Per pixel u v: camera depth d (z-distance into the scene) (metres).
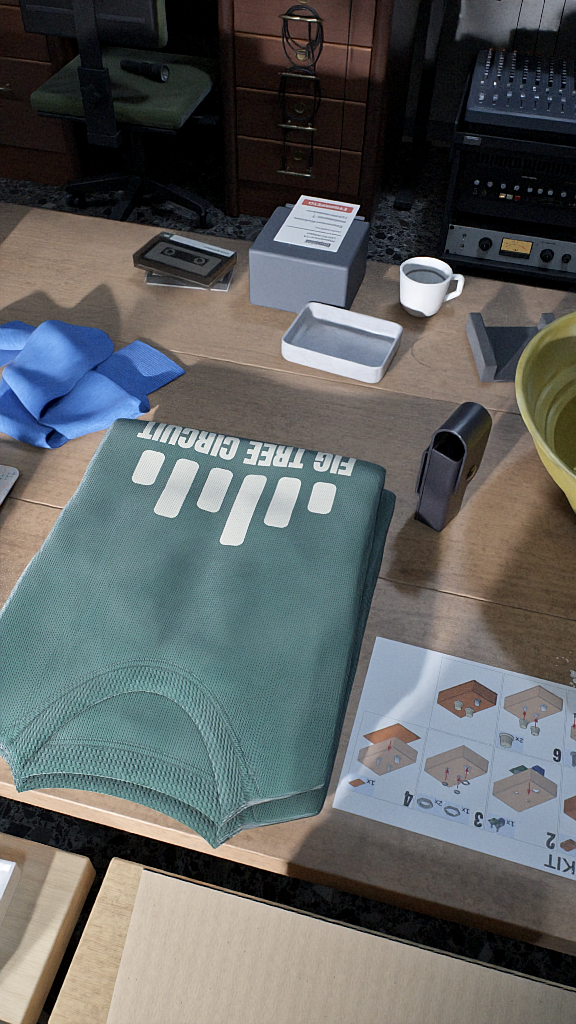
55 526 0.674
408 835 0.548
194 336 0.919
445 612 0.672
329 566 0.654
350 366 0.859
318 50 2.215
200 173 2.699
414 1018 0.378
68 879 0.561
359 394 0.857
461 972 0.379
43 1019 0.927
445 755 0.587
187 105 2.240
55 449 0.790
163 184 2.542
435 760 0.584
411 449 0.803
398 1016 0.379
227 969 0.392
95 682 0.585
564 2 2.571
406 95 2.887
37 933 0.538
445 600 0.680
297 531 0.682
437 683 0.626
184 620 0.621
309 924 0.390
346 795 0.565
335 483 0.718
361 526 0.681
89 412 0.815
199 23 2.896
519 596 0.685
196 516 0.695
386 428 0.822
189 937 0.396
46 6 2.044
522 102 2.047
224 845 0.542
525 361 0.690
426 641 0.652
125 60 2.355
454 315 0.959
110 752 0.558
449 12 2.755
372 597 0.677
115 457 0.731
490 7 2.714
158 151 2.949
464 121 2.175
